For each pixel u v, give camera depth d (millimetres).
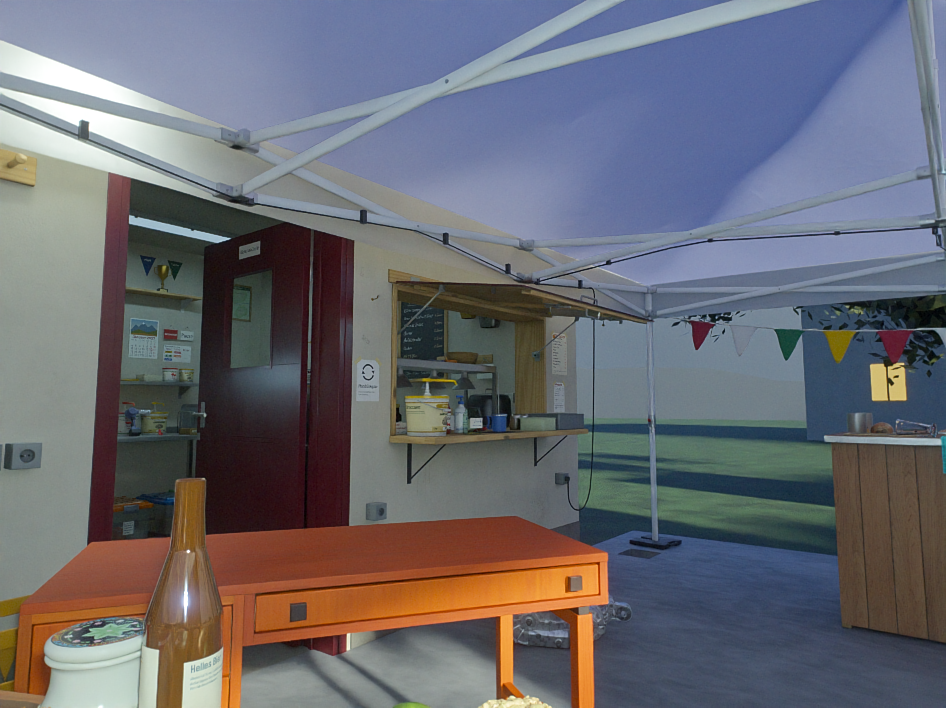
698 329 5107
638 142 3108
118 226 2215
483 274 3561
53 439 2029
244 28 1919
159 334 6053
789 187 3892
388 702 2399
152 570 1388
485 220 3533
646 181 3520
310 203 2556
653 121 2973
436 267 3567
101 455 2128
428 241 3196
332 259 3052
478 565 1441
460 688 2517
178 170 2147
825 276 4586
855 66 3151
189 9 1808
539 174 3132
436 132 2628
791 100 3234
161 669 552
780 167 3775
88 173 2158
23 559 1948
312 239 5817
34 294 2012
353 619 1344
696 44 2497
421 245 3159
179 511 585
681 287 5205
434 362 3888
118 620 657
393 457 3213
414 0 1972
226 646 1257
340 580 1339
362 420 3063
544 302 3219
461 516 3612
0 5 1686
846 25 2848
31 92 1803
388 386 3215
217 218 5172
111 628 633
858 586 3187
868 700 2428
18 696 730
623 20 2278
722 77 2829
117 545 1639
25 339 1985
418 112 2478
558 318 4618
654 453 5183
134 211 4942
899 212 3881
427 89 1742
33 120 1820
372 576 1362
